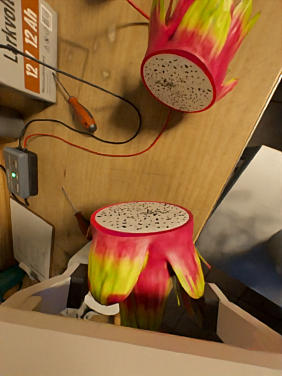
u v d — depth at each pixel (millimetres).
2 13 172
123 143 235
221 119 173
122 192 259
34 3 195
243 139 169
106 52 210
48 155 318
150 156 221
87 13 207
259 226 349
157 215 104
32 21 200
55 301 68
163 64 117
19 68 204
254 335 54
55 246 399
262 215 341
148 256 74
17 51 134
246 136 167
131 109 215
